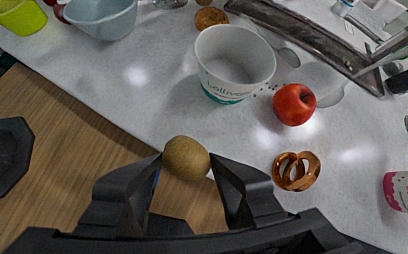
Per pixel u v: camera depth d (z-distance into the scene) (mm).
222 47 215
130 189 64
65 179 225
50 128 253
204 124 208
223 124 211
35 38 237
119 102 206
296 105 170
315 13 375
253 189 68
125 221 55
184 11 296
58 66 218
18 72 289
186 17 288
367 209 184
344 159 211
